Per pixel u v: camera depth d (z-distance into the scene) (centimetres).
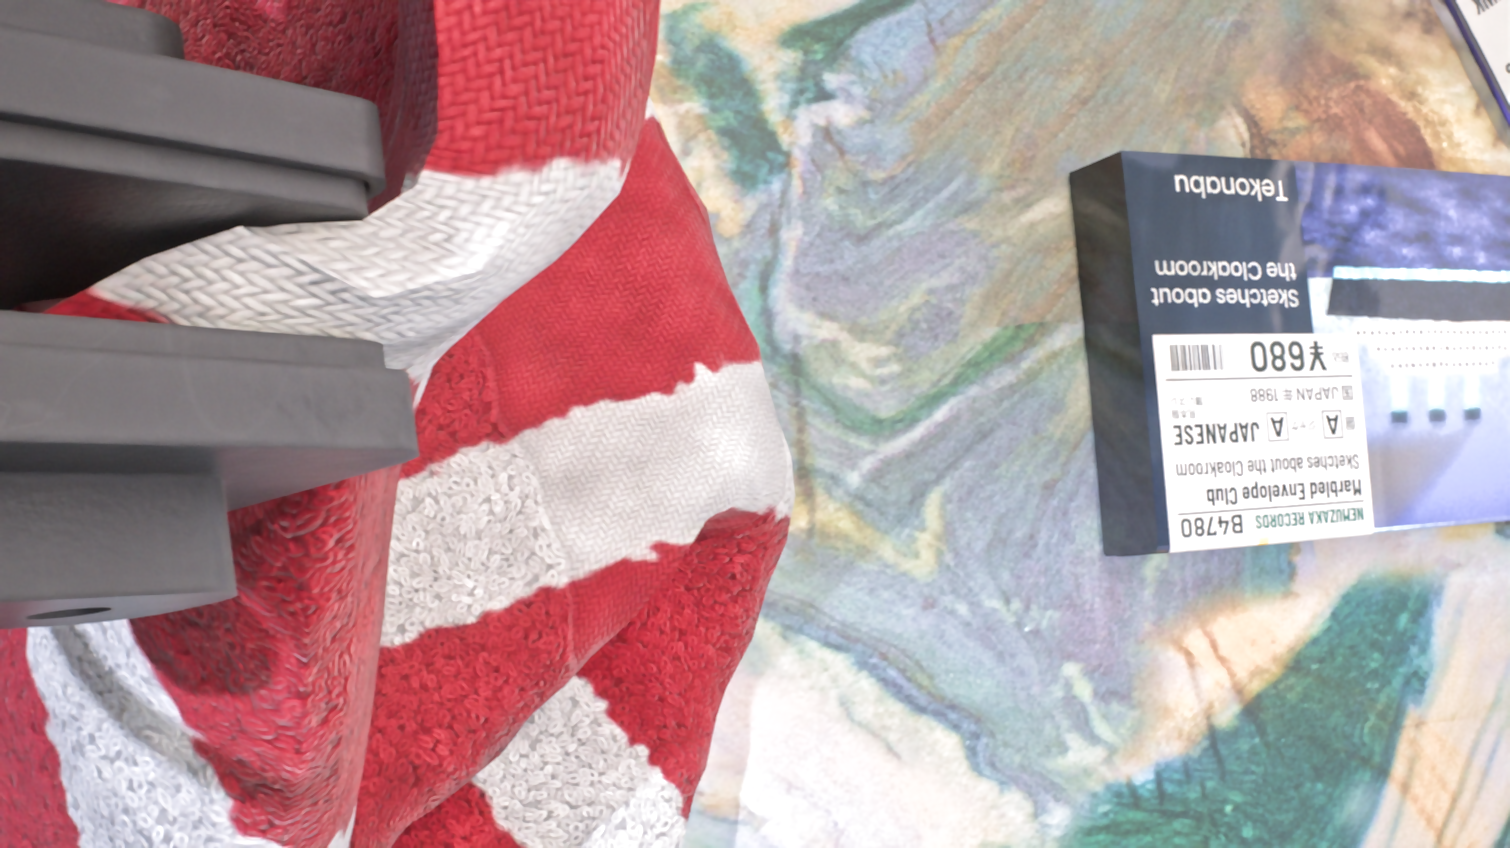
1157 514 30.3
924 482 30.6
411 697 24.7
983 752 30.5
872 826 29.6
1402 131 35.9
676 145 29.5
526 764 26.7
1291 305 31.9
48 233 10.0
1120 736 31.6
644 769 27.0
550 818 26.6
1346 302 32.5
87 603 9.6
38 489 9.2
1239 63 34.4
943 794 30.1
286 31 20.7
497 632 25.1
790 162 30.3
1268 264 31.8
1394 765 34.0
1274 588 33.3
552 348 26.5
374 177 10.8
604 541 25.6
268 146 10.0
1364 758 33.8
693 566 27.8
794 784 29.1
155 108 9.4
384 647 24.9
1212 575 32.8
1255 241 31.8
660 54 29.6
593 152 11.7
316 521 12.3
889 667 30.0
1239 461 31.1
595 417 26.2
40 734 15.7
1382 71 35.9
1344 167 32.8
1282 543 33.5
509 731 25.3
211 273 10.5
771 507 27.4
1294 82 34.9
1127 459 31.0
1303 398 31.8
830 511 29.9
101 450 8.9
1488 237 34.2
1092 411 32.0
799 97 30.5
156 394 9.0
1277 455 31.4
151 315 10.5
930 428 30.8
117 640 14.2
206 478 10.2
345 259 10.6
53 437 8.4
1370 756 33.8
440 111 11.1
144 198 9.7
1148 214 30.9
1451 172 34.0
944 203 31.4
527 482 25.8
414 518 25.5
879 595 30.1
